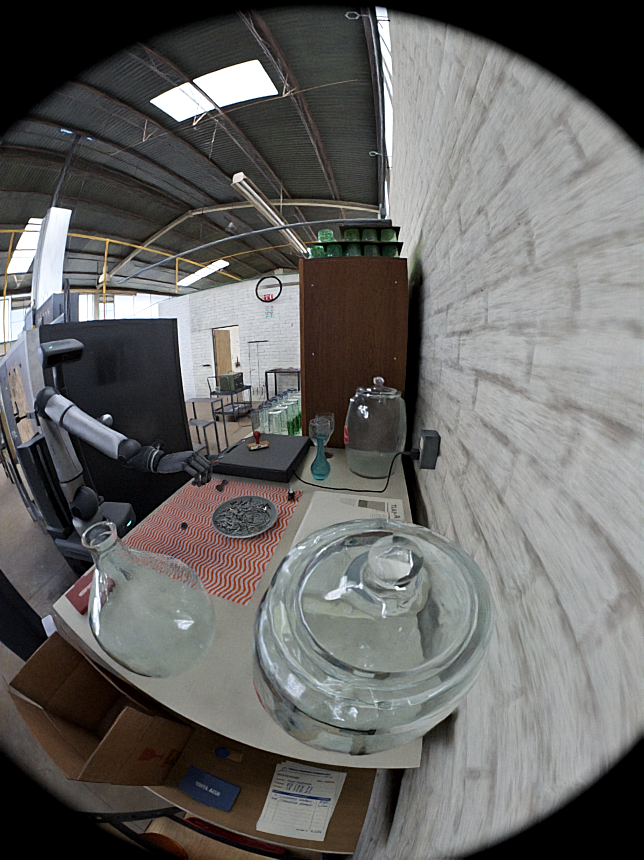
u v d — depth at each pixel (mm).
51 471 527
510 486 282
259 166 2814
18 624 410
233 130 1646
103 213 2913
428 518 715
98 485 1082
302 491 846
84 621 298
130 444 531
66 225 1358
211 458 618
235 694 256
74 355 567
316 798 142
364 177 2917
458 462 511
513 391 291
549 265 155
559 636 110
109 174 1842
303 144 2113
